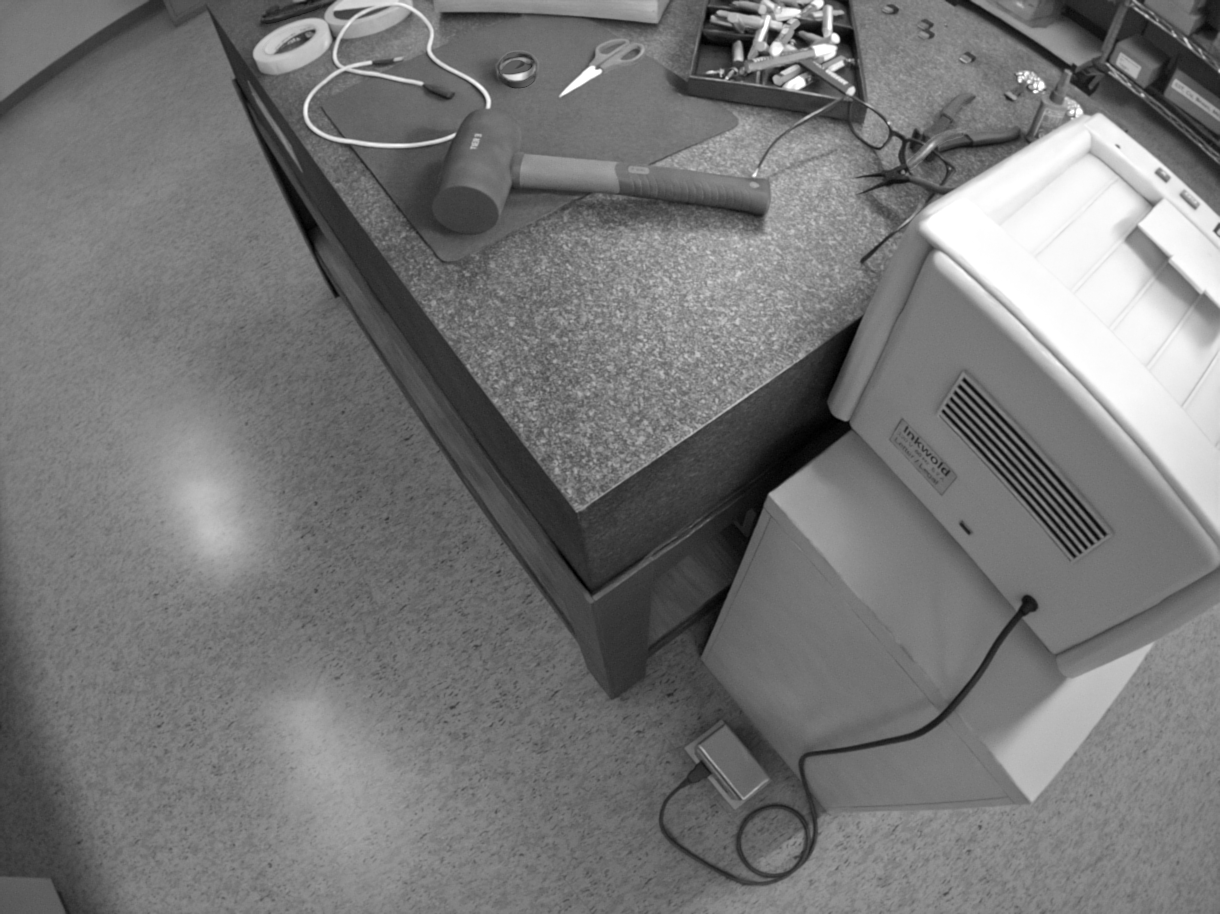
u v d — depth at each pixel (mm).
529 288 601
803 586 699
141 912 1046
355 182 676
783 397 607
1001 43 819
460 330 583
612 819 1184
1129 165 505
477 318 588
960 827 1139
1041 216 515
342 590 1387
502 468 722
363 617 1362
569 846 1162
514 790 1210
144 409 1603
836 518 637
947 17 844
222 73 2350
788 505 644
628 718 1270
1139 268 485
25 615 1342
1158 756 1152
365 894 1110
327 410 1581
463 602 1376
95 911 1030
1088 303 480
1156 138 2116
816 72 709
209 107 2231
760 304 588
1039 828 1119
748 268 607
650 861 1147
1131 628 442
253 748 1233
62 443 1566
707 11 790
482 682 1304
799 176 662
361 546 1430
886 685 652
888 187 657
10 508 1478
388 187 666
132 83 2435
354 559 1418
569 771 1226
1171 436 375
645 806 1194
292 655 1324
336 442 1542
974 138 685
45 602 1360
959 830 1137
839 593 634
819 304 588
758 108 715
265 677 1301
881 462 661
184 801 1172
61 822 1117
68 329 1753
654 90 727
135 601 1369
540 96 727
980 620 587
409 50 797
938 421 541
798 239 622
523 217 637
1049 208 517
